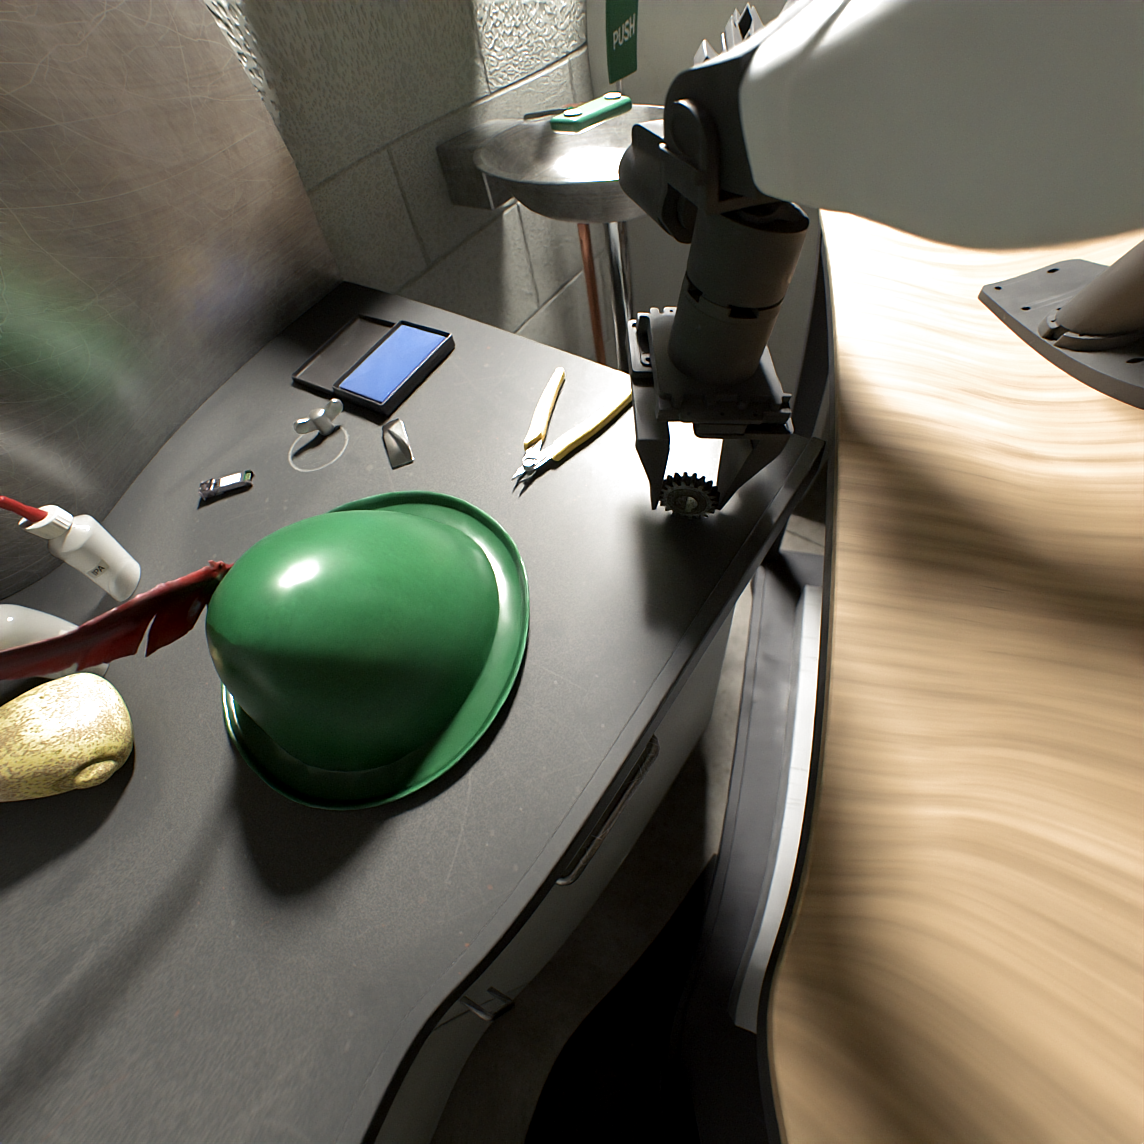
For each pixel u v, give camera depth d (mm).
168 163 467
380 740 345
